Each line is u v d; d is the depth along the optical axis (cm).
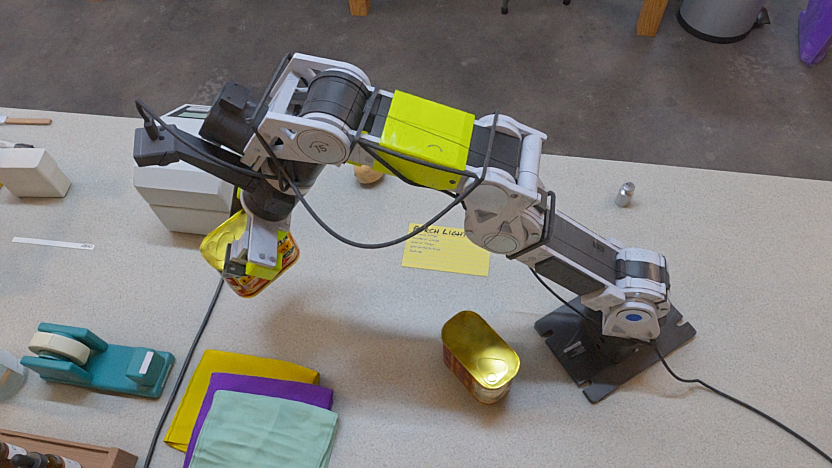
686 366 73.0
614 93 205.0
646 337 67.0
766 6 229.6
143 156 48.9
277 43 225.3
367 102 49.5
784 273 79.7
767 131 193.4
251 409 68.9
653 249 82.5
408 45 222.2
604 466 66.8
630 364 72.4
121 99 211.1
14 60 225.5
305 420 68.6
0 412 72.2
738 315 76.5
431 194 88.9
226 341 76.7
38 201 90.6
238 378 71.7
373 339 76.3
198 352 76.0
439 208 87.5
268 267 56.2
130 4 242.6
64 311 79.8
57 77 219.0
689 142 191.7
